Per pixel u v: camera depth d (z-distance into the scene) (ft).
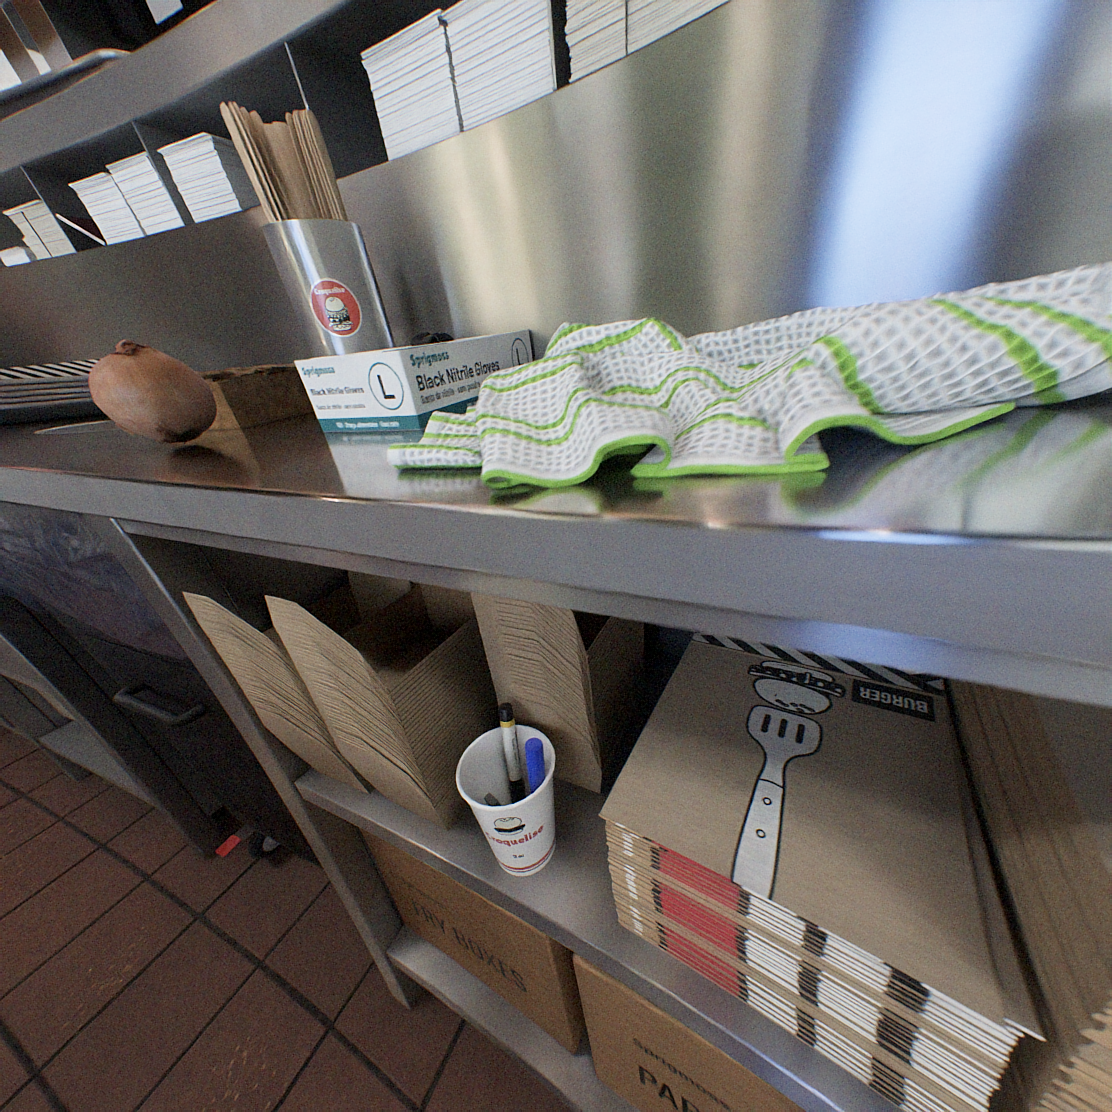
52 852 4.006
